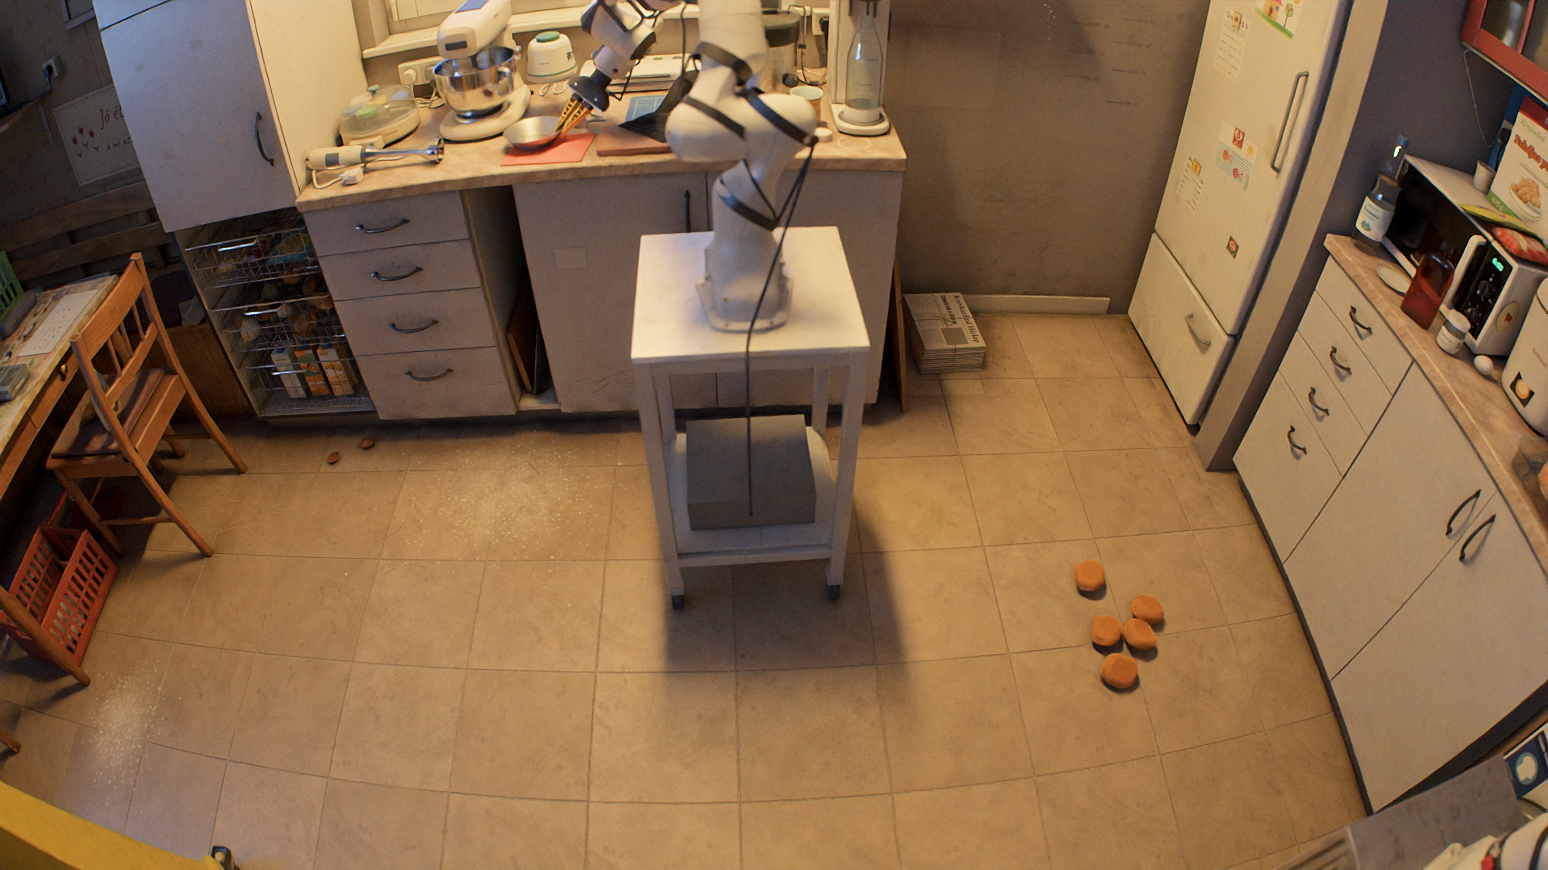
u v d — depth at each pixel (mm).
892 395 2517
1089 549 2101
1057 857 1511
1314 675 1775
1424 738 1250
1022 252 2655
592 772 1662
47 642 1469
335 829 1495
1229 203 2005
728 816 1601
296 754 1614
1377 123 1404
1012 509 2201
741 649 1897
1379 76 1313
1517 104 1252
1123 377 2602
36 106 1755
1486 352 1290
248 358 2200
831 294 1522
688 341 1420
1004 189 2473
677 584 1895
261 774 1561
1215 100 1982
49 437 2243
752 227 1392
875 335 2159
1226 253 2057
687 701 1797
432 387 2201
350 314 1986
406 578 2005
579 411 2305
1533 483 1038
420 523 2137
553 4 2052
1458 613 1198
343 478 2247
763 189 1344
